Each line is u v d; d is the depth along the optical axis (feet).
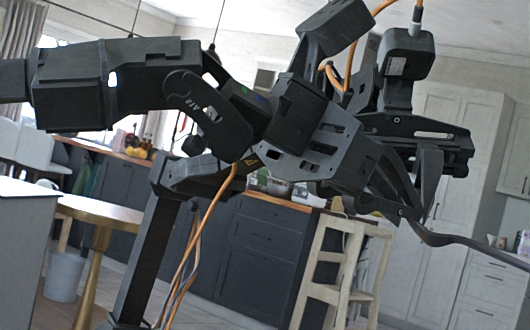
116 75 1.664
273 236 16.899
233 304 17.248
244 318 17.311
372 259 23.008
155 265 3.532
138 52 1.697
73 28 28.530
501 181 21.757
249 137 1.757
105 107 1.614
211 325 16.667
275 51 29.012
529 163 21.311
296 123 1.820
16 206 6.067
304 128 1.829
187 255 3.346
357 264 18.201
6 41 25.975
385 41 2.268
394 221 2.162
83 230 21.925
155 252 3.510
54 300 14.981
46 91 1.586
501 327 20.242
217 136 1.748
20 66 1.650
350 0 1.815
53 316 13.747
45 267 18.067
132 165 19.926
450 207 21.666
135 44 1.736
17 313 6.623
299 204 16.500
